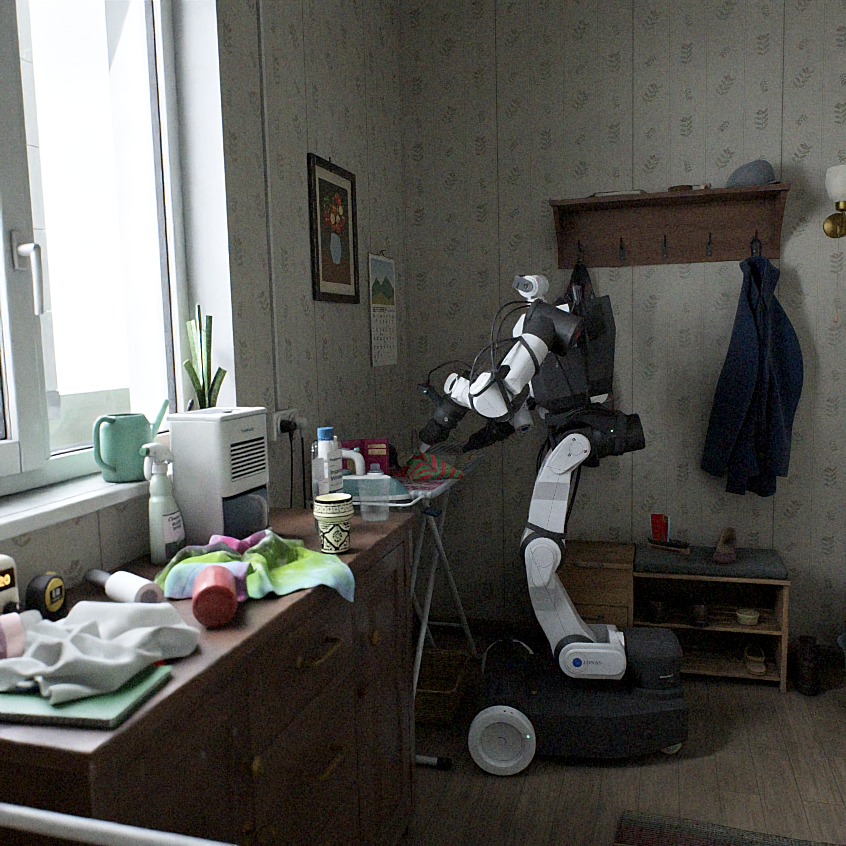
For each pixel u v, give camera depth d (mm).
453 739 2585
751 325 2874
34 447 1533
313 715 1465
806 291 2959
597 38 3066
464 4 3194
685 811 2163
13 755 902
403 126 3323
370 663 1770
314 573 1484
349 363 2806
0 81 1446
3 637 1088
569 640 2506
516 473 3355
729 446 2951
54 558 1450
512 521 3384
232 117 2035
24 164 1532
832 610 3061
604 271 3159
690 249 3041
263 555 1508
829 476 3009
